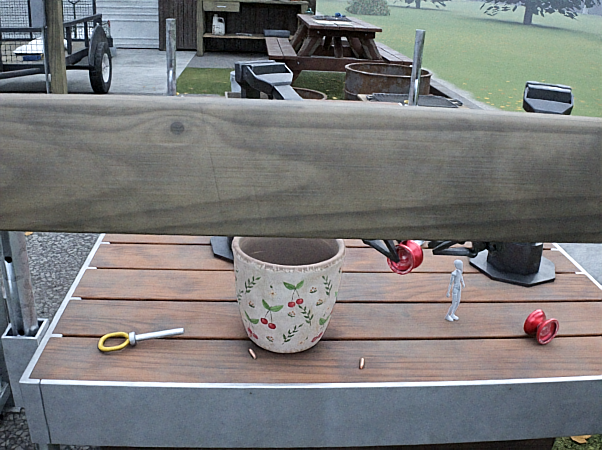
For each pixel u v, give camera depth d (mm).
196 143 546
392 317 1170
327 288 979
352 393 972
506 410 1011
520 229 602
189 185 561
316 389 963
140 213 569
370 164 564
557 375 1006
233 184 564
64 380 938
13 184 549
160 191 562
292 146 553
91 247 2597
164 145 544
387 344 1082
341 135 551
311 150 555
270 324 988
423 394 983
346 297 1235
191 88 6225
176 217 573
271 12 9113
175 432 982
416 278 1328
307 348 1040
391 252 1047
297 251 1122
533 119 561
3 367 1548
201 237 1481
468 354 1061
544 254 1480
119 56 8453
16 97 531
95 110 527
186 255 1384
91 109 527
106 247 1402
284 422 987
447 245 1034
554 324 1098
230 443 999
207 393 953
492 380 992
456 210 589
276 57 5769
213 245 1418
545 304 1240
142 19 9202
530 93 1198
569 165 577
